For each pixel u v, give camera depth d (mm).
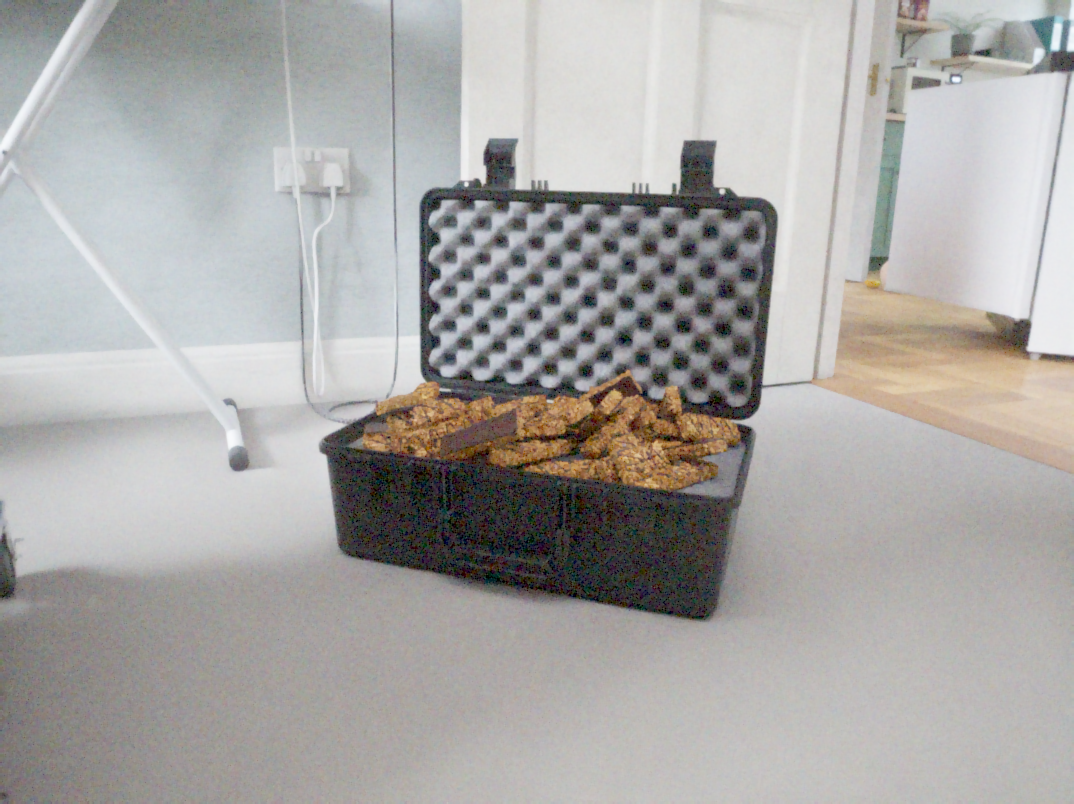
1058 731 704
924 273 2666
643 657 812
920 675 788
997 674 790
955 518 1176
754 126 1737
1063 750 679
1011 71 5210
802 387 1939
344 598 912
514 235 1149
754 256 1046
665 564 871
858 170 4158
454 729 697
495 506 917
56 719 689
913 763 664
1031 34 5195
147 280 1531
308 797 613
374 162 1636
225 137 1520
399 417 992
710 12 1625
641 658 811
